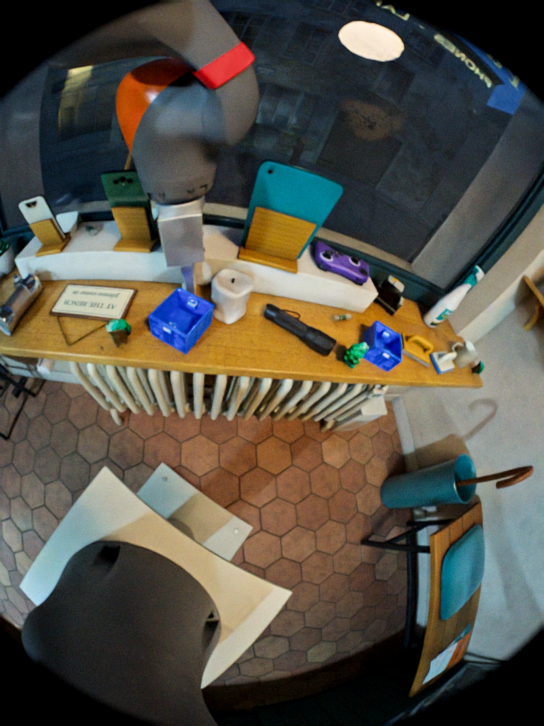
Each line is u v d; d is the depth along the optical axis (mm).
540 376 454
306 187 270
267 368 401
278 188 279
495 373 672
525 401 514
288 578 689
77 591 85
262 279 456
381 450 1118
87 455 715
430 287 677
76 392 818
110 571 140
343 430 1106
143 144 142
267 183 272
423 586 671
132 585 134
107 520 217
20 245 335
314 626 561
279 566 713
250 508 821
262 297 487
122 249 343
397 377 487
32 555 360
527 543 287
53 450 659
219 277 388
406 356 538
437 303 604
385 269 617
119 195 252
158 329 352
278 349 428
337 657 442
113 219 408
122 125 119
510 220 368
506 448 564
